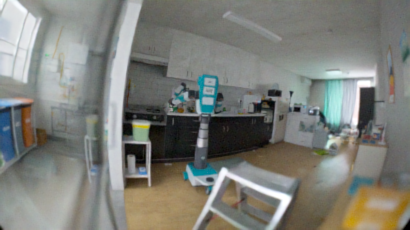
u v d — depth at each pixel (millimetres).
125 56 1327
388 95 863
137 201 1090
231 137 2685
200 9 1828
